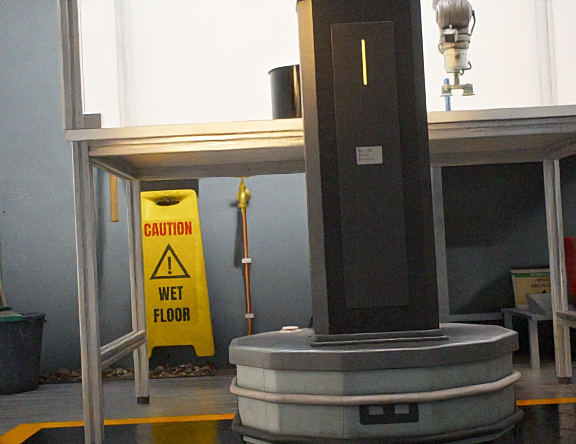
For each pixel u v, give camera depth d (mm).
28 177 3544
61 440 2239
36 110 3553
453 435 1607
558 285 2751
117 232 3535
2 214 3540
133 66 2834
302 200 3534
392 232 1699
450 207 3530
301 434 1646
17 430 2405
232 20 2835
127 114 2798
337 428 1611
